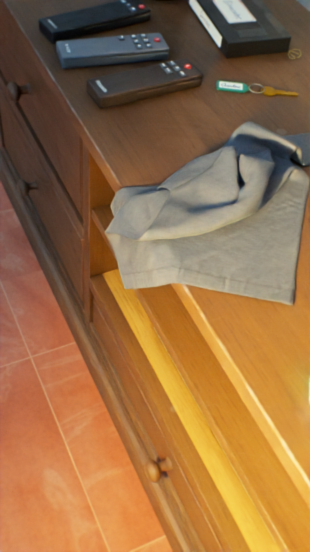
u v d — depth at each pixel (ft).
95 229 3.354
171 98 2.913
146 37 3.121
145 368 3.235
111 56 3.026
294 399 1.923
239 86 3.006
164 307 2.849
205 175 2.462
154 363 3.260
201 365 2.663
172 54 3.165
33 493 3.482
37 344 4.119
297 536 2.229
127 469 3.615
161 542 3.367
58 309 4.317
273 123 2.850
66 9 3.376
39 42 3.137
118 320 3.420
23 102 3.919
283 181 2.522
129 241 2.452
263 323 2.103
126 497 3.509
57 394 3.892
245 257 2.283
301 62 3.216
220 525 2.745
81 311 4.002
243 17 3.300
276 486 2.343
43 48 3.104
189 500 3.032
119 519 3.427
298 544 2.211
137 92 2.843
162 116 2.816
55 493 3.492
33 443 3.672
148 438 3.430
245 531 2.738
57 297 4.298
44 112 3.527
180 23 3.377
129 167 2.569
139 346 3.320
